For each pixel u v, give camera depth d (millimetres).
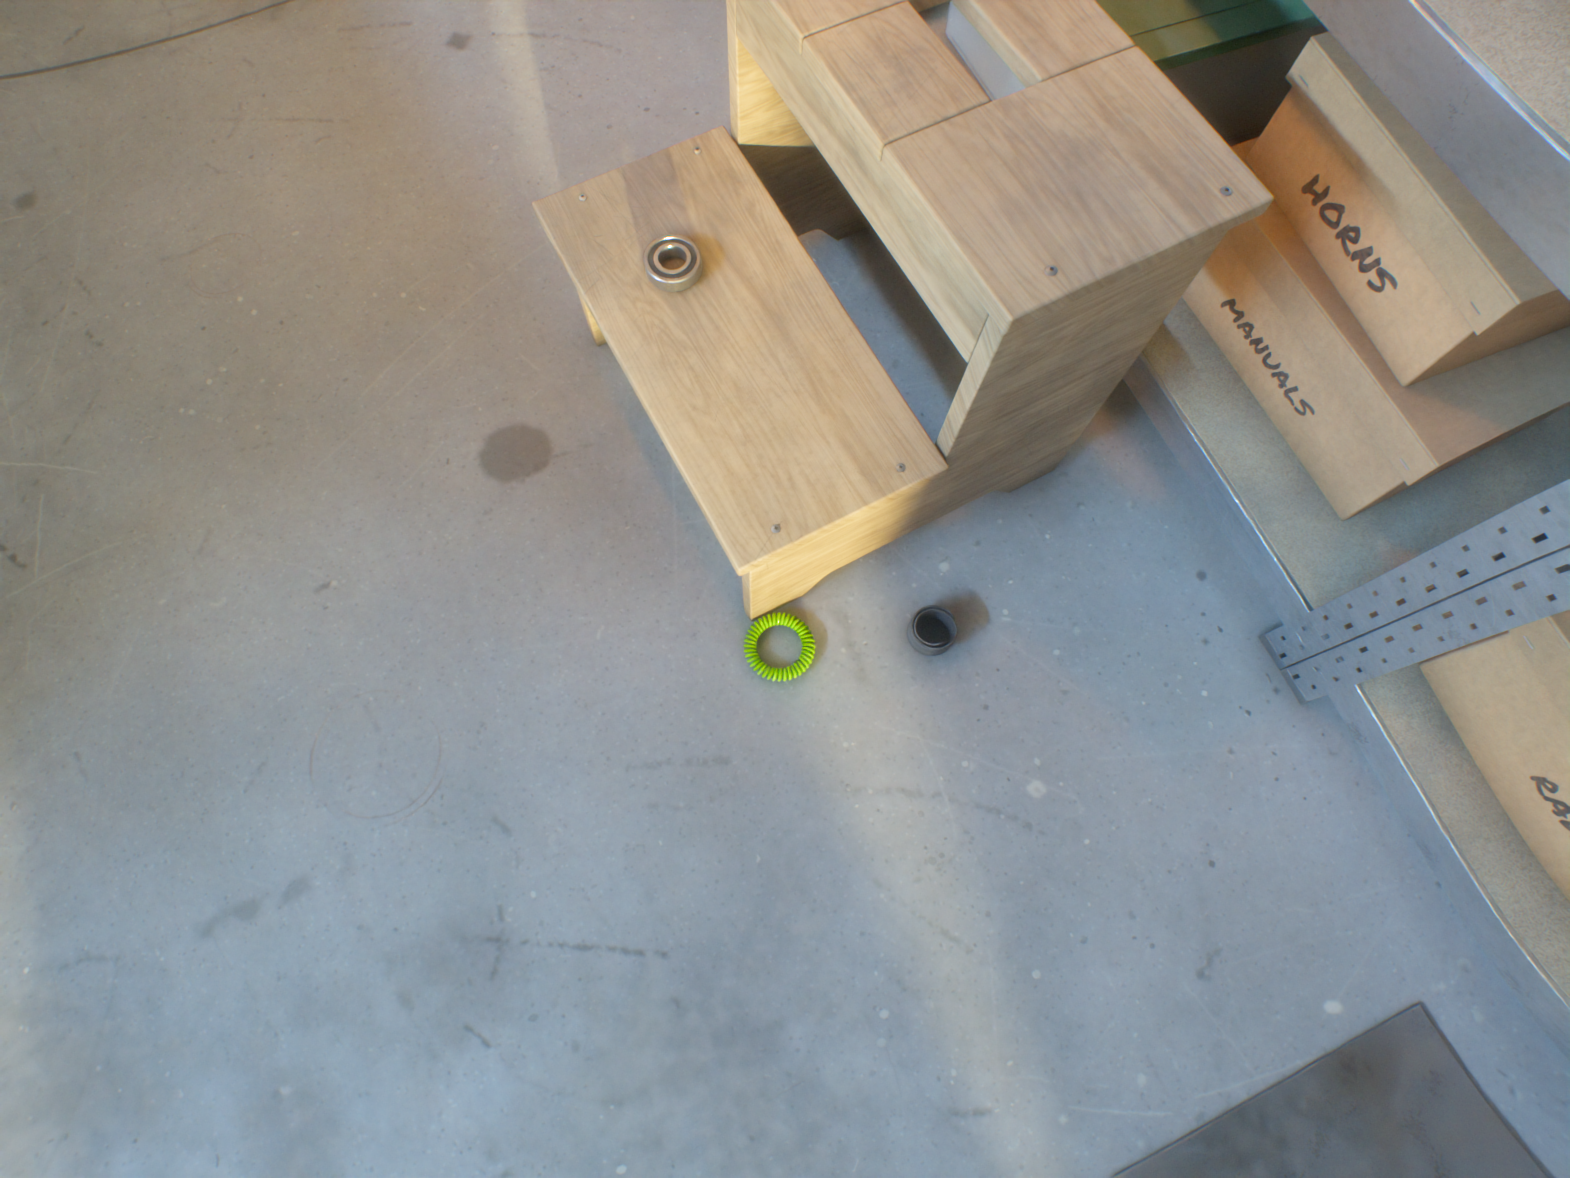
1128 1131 796
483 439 1018
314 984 833
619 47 1210
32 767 895
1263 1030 824
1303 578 875
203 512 988
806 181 981
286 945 844
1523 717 747
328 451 1012
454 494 996
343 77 1194
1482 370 781
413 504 992
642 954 845
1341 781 899
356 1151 787
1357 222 756
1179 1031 824
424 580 964
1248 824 886
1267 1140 788
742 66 800
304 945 845
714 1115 801
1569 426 932
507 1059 815
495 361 1051
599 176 866
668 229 846
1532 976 767
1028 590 964
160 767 897
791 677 920
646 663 935
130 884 859
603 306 819
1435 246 687
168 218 1119
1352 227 763
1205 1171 781
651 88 1186
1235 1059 816
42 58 1205
